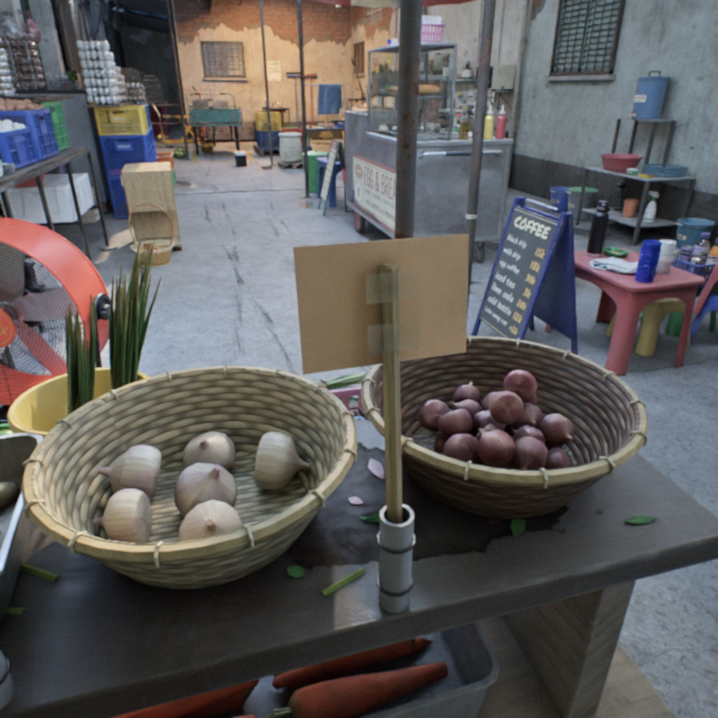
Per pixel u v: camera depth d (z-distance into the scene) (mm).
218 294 3500
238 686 498
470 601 377
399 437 327
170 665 333
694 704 1176
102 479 450
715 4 4137
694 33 4336
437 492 442
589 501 464
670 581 1469
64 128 3920
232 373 518
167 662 335
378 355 318
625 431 452
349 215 5646
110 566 350
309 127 8612
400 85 1210
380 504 461
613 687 543
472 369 582
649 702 530
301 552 413
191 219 5481
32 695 317
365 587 385
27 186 3635
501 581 389
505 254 2683
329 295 298
